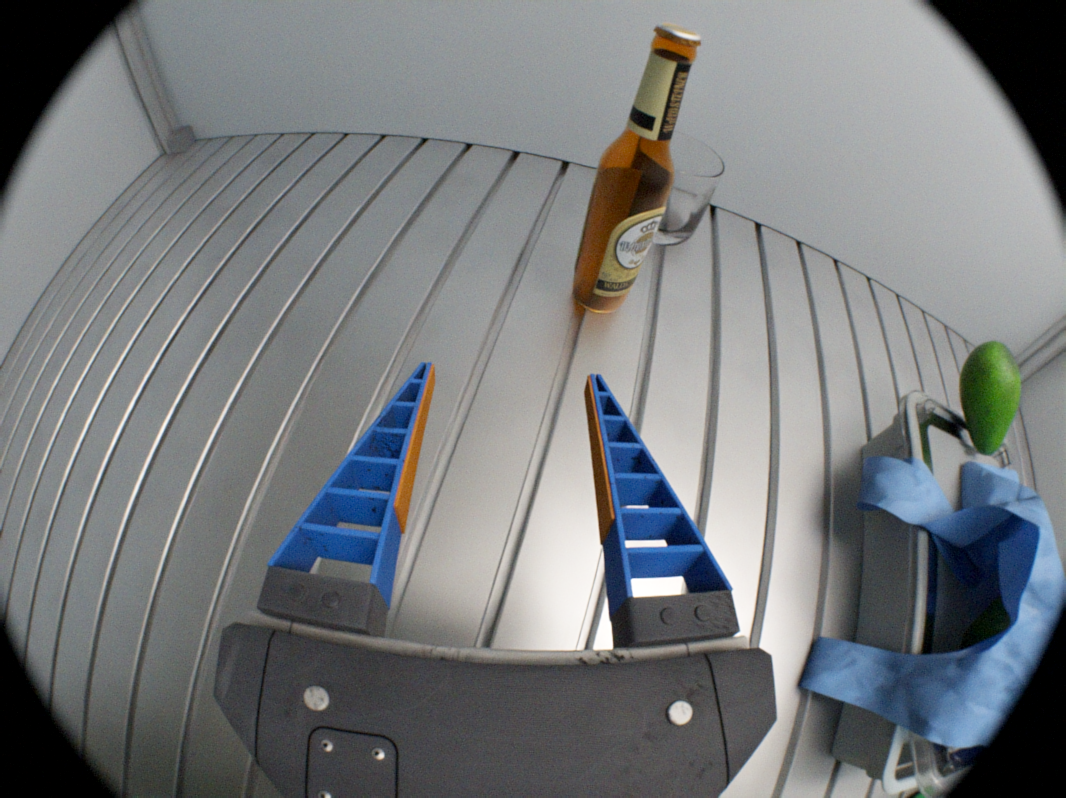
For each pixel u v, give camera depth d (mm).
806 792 180
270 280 341
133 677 178
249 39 321
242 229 372
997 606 130
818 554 268
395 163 428
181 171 435
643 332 342
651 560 112
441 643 230
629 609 96
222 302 327
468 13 300
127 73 297
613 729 69
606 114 379
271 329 318
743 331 354
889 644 195
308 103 420
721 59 283
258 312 324
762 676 78
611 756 65
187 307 323
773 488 296
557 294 352
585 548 263
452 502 270
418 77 378
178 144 446
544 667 80
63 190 297
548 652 91
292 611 84
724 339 347
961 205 272
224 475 260
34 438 240
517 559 258
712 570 106
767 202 406
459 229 380
